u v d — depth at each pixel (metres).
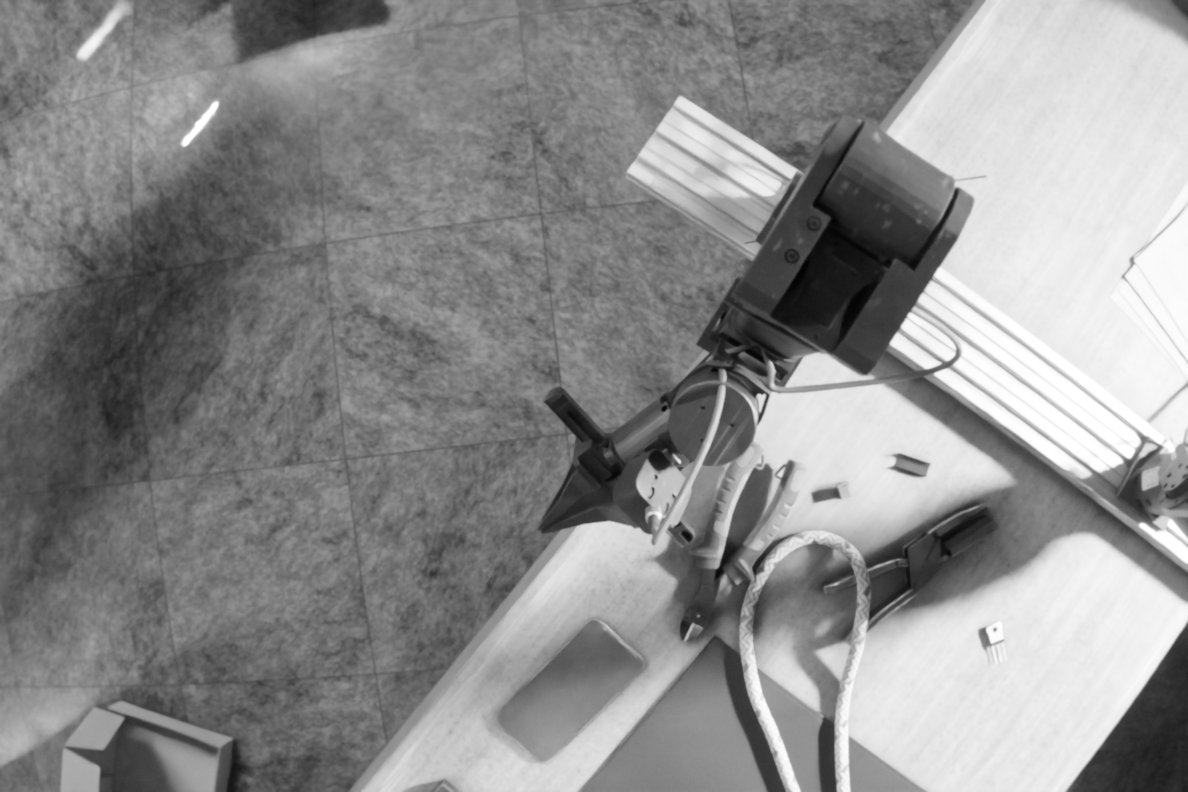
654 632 0.926
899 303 0.525
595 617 0.927
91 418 1.831
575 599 0.927
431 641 1.818
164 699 1.812
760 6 1.861
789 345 0.646
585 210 1.846
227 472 1.828
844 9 1.862
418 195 1.847
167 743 1.807
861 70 1.857
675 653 0.926
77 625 1.816
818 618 0.927
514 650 0.925
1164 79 0.947
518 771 0.921
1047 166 0.943
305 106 1.853
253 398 1.833
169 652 1.816
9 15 1.862
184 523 1.825
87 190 1.847
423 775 0.921
